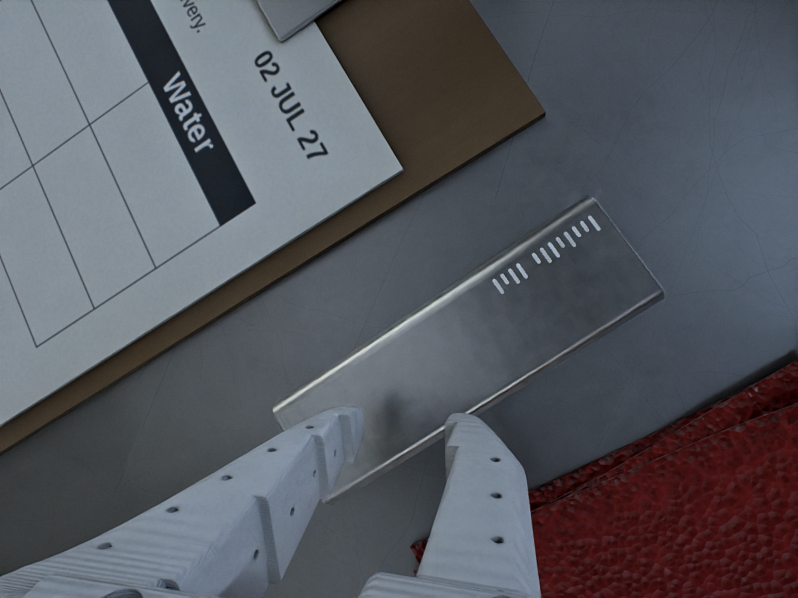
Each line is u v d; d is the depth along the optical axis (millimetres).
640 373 132
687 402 129
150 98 165
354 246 151
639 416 131
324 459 102
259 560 83
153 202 161
